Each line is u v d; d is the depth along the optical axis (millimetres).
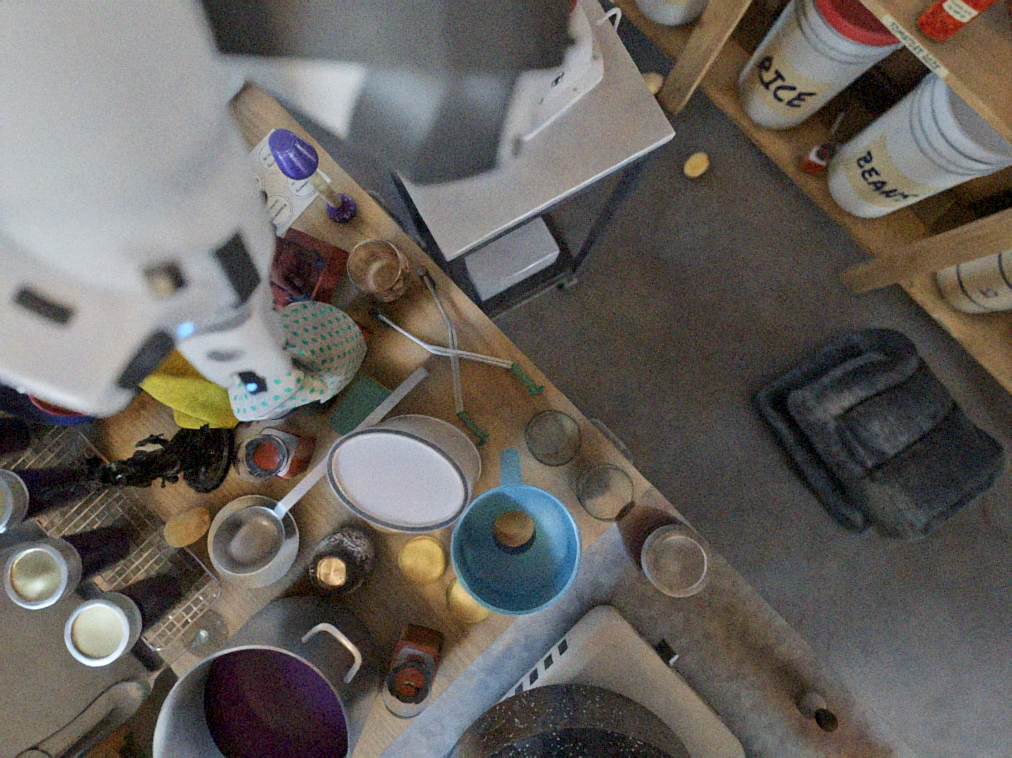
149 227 144
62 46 89
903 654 1420
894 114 1123
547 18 129
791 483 1443
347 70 135
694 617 584
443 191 605
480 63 126
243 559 560
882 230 1347
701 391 1457
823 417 1225
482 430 584
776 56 1175
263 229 199
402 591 586
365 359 599
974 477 1207
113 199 124
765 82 1243
